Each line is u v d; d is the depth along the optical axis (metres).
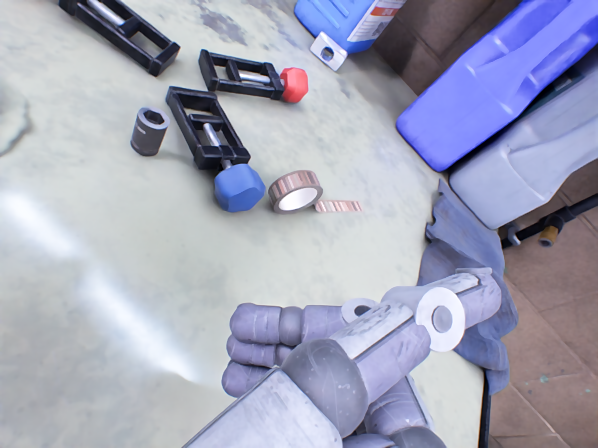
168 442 0.159
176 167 0.244
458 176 0.510
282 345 0.136
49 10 0.252
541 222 0.653
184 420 0.167
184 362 0.181
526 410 0.962
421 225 0.409
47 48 0.234
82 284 0.172
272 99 0.346
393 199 0.403
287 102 0.378
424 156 0.511
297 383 0.078
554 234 0.608
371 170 0.408
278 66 0.410
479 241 0.458
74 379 0.151
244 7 0.439
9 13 0.231
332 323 0.122
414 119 0.493
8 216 0.169
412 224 0.398
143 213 0.211
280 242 0.264
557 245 0.705
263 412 0.072
